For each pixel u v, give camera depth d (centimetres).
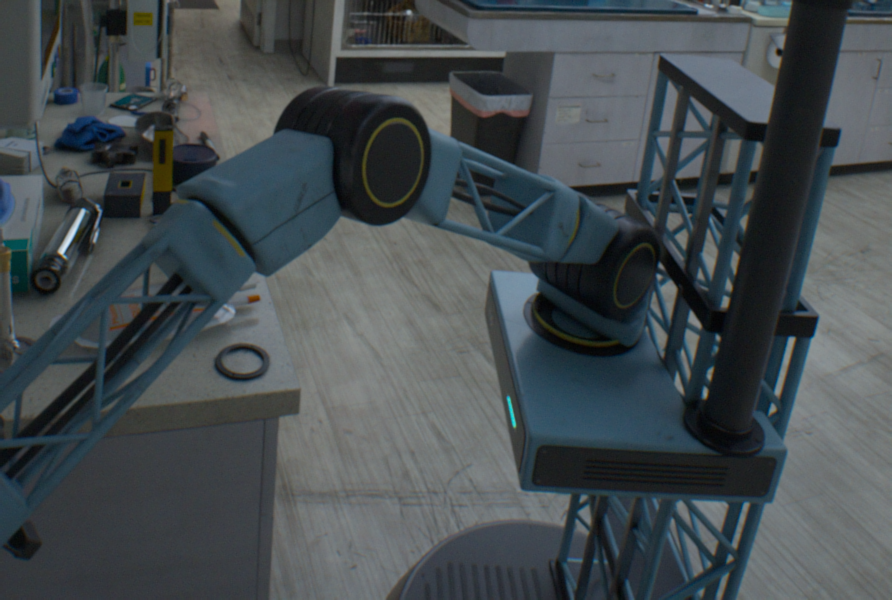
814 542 174.4
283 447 195.0
